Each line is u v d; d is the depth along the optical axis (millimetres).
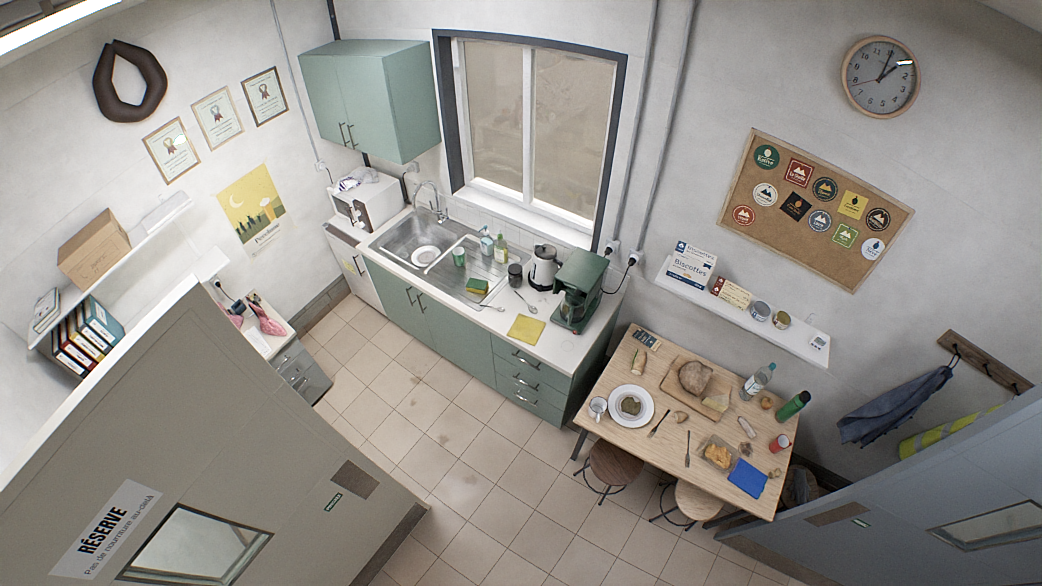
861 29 674
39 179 869
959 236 784
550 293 2085
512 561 1924
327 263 2897
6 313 861
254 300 2108
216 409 630
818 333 1312
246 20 1441
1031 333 687
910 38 590
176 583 579
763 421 1715
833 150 972
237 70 1566
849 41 721
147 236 1347
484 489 2223
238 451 714
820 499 1125
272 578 953
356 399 2610
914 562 886
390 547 1815
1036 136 455
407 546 1960
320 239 2730
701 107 1191
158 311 475
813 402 1690
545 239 2162
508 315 1990
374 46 1672
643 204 1641
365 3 1656
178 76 1291
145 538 493
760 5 824
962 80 546
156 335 468
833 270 1221
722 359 1945
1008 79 447
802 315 1452
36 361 987
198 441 601
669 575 1815
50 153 877
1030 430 401
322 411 2531
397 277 2288
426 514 2103
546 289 2083
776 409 1752
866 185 944
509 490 2221
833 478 1921
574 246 2042
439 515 2103
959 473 595
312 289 2864
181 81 1320
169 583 557
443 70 1763
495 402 2625
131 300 1527
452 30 1536
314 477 1017
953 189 730
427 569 1874
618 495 2180
